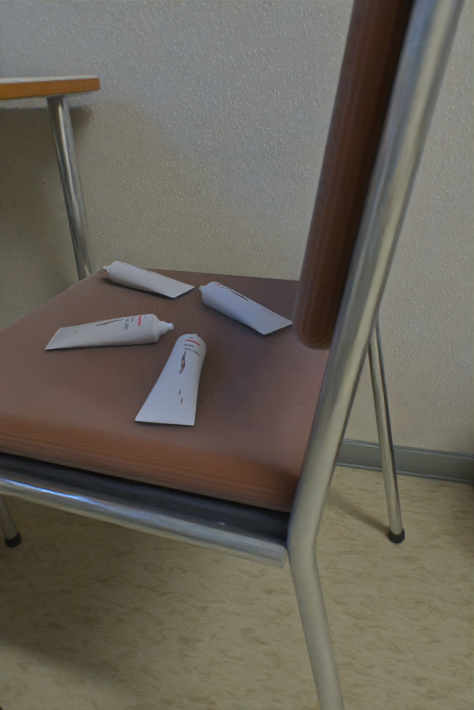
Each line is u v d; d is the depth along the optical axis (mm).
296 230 946
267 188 925
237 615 837
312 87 837
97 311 687
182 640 803
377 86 285
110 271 754
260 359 561
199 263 1021
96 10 864
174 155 939
